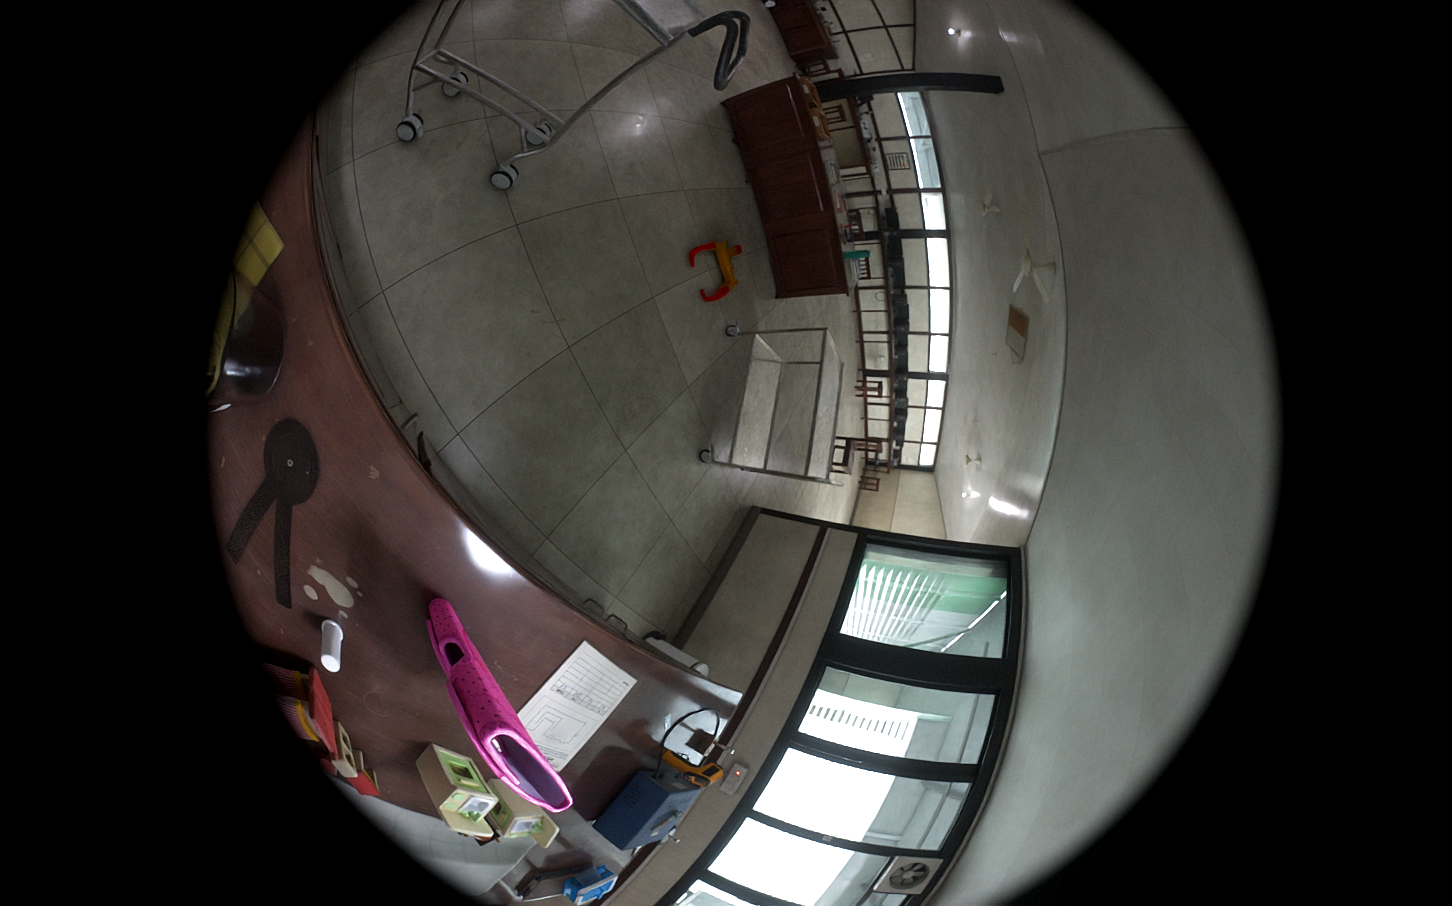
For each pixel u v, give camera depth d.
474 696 0.108
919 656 1.401
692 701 0.670
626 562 1.563
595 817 0.290
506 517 0.978
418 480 0.202
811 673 1.547
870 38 2.210
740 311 2.360
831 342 1.973
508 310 0.915
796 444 3.693
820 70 2.978
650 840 0.292
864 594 2.672
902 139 3.687
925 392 7.104
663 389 1.735
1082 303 1.192
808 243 2.359
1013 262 2.633
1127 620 0.407
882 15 1.622
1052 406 1.739
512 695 0.259
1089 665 0.499
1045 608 1.083
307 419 0.078
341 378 0.114
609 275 1.305
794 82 1.377
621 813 0.317
